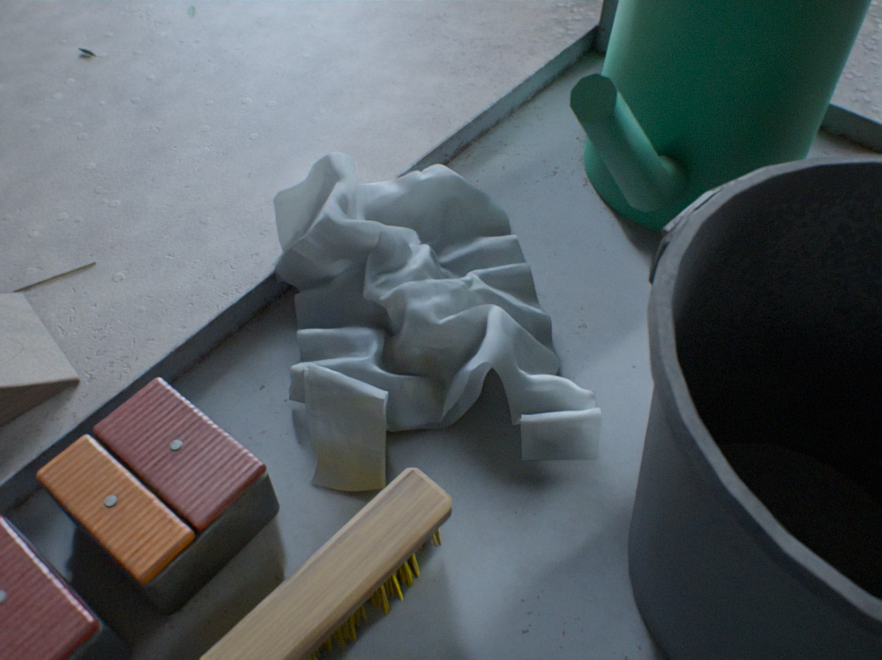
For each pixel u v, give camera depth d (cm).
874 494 49.4
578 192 69.4
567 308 60.8
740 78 54.0
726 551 29.5
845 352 45.2
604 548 48.4
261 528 48.1
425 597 46.4
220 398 55.2
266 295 59.6
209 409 54.7
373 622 45.4
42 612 39.2
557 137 74.4
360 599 39.9
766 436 51.6
